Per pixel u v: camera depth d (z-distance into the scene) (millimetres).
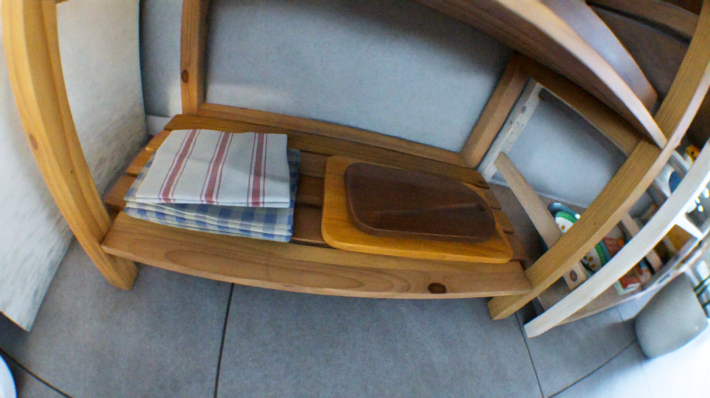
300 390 310
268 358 333
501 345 437
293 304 412
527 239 639
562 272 370
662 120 193
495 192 776
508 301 451
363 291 325
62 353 190
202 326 333
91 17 250
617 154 348
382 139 643
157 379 247
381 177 464
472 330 454
